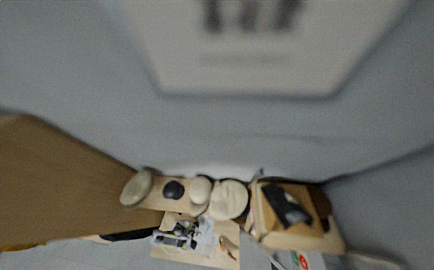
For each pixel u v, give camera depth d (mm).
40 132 406
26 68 235
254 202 694
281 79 207
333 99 221
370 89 211
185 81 228
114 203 713
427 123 260
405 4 116
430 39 144
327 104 248
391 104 231
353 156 419
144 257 1504
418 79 186
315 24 144
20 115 364
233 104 273
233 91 233
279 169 591
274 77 205
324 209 567
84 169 550
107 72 231
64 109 343
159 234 804
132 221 861
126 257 1503
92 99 299
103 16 159
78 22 166
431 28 135
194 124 349
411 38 146
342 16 135
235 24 152
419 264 329
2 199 330
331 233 579
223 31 159
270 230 487
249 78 211
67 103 320
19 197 363
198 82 227
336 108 254
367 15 131
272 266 1431
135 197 632
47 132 423
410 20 133
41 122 407
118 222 744
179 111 308
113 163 697
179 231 1010
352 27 142
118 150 580
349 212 558
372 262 421
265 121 310
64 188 479
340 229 597
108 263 1459
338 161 462
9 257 1462
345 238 567
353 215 539
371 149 371
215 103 275
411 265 345
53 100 314
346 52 164
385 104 232
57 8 153
